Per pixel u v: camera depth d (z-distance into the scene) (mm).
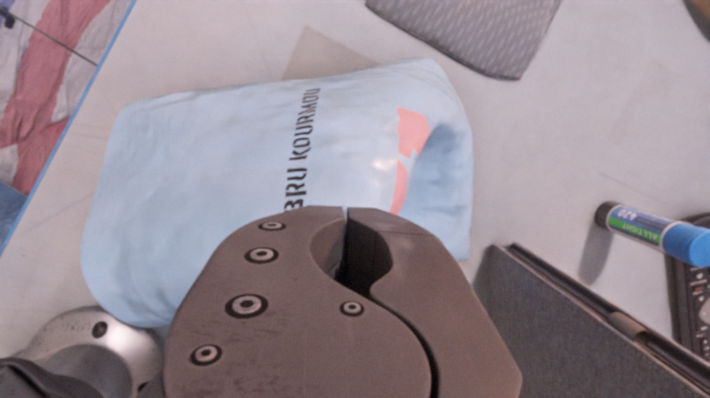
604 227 360
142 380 330
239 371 66
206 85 304
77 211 313
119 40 291
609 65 337
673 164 364
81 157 305
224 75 304
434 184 299
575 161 353
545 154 348
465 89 328
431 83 254
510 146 343
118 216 219
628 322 211
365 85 238
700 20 338
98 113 300
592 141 350
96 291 219
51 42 953
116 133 254
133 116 258
